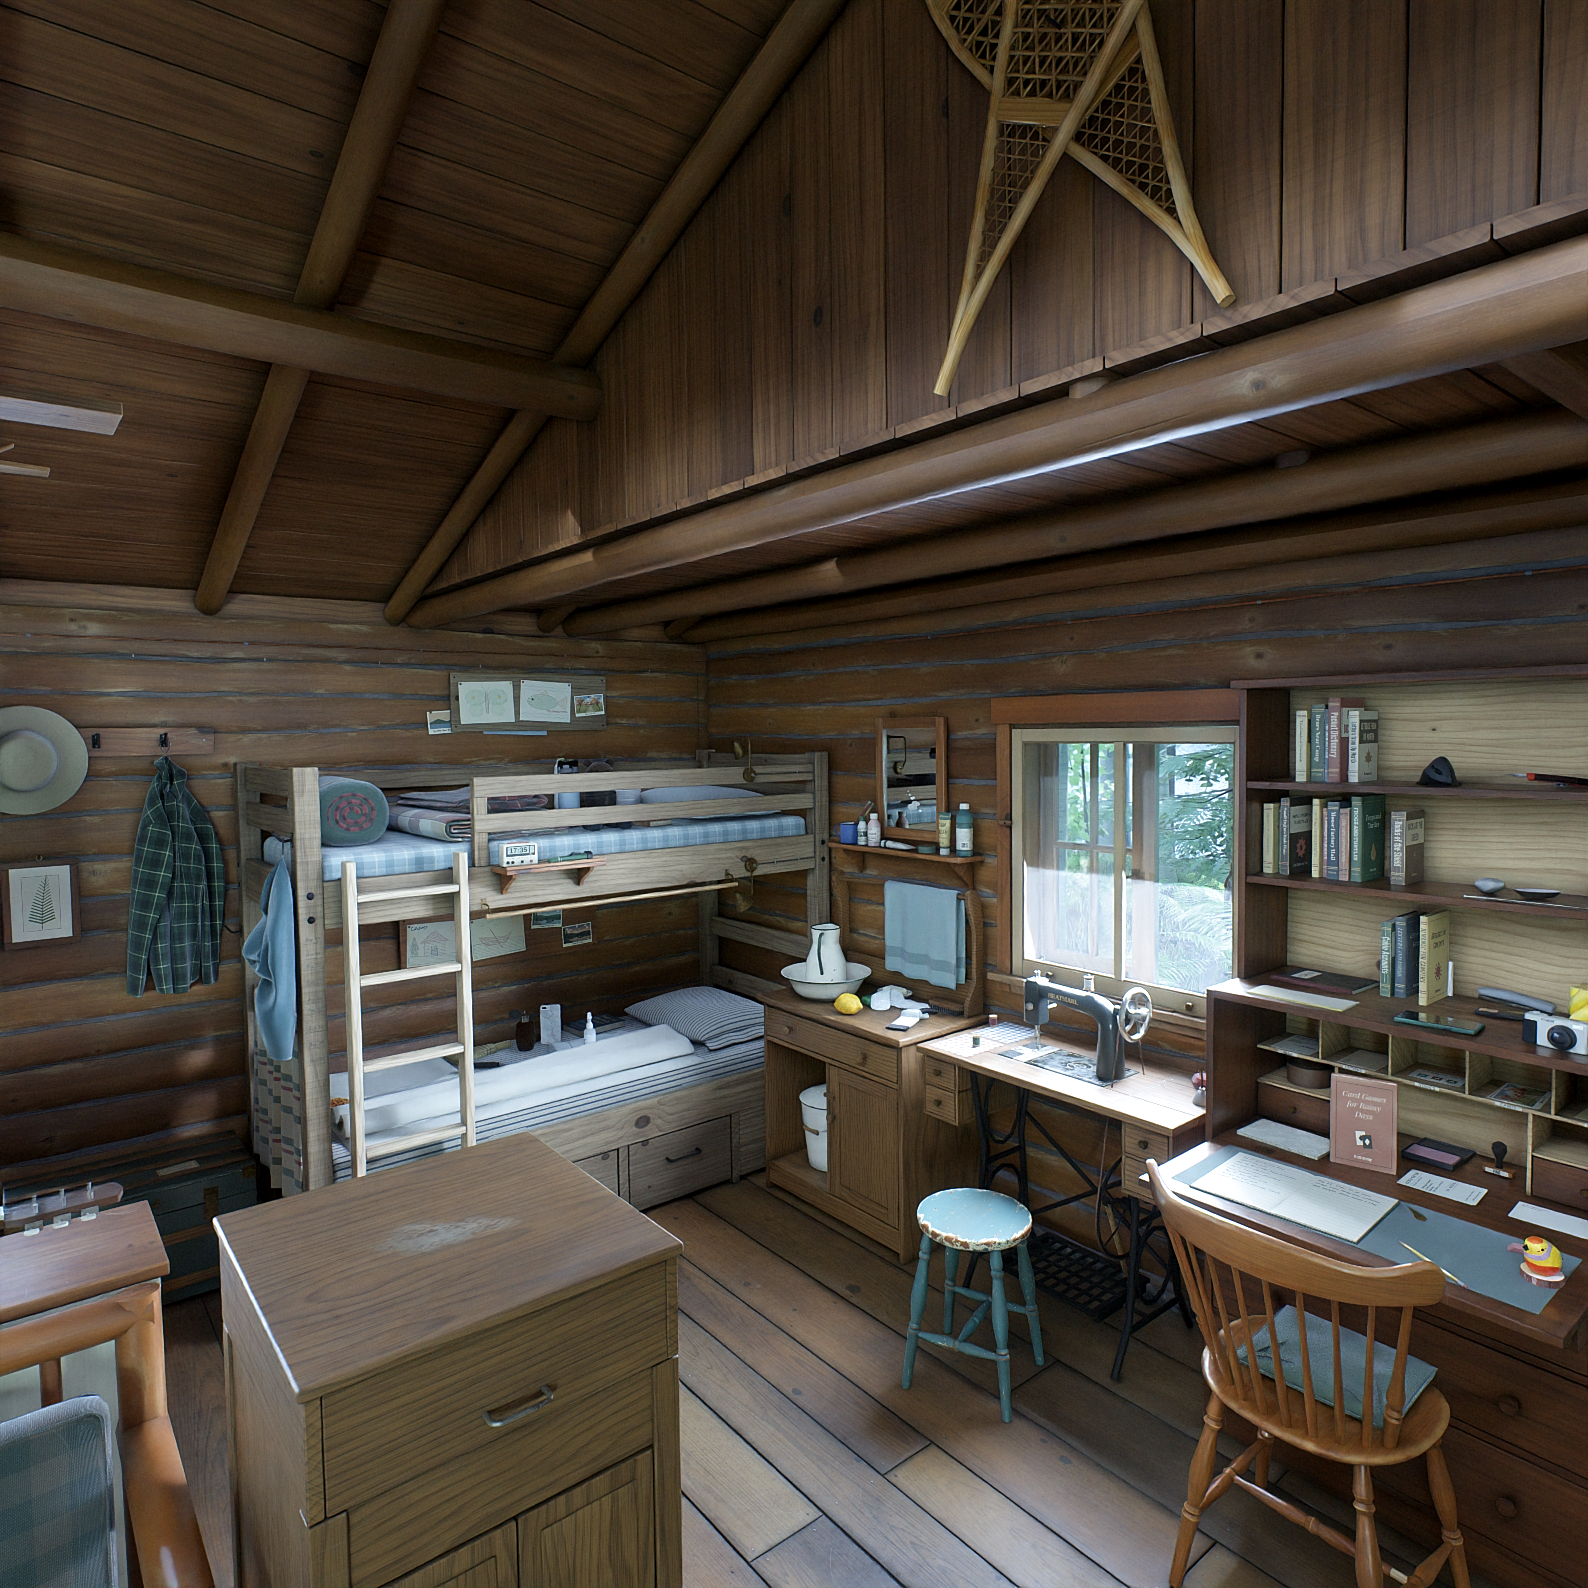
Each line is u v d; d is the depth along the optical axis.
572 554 2.916
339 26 1.819
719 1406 2.645
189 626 3.521
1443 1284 1.692
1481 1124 2.376
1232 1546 2.175
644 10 1.913
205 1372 2.814
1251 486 2.027
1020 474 1.684
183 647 3.511
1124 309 1.486
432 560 3.601
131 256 2.193
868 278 1.902
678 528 2.441
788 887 4.460
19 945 3.233
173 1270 3.134
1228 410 1.380
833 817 4.189
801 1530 2.234
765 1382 2.740
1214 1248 1.878
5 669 3.203
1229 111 1.351
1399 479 1.827
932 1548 2.180
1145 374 1.472
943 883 3.733
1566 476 2.195
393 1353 1.209
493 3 1.838
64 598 3.357
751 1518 2.269
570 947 4.454
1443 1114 2.438
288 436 2.896
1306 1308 2.335
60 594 3.350
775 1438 2.524
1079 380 1.545
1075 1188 3.316
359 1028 2.973
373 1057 3.957
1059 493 2.300
